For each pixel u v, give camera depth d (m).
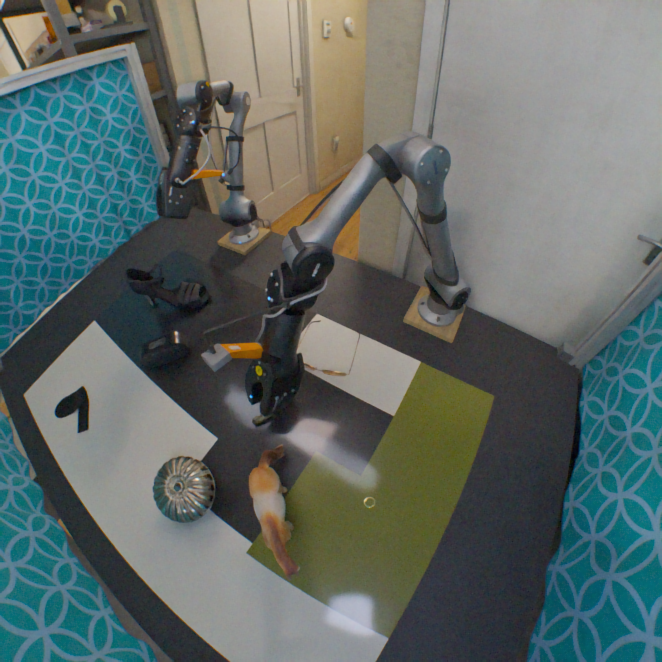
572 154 0.577
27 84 0.444
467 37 0.510
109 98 0.684
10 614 0.183
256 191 2.011
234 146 0.760
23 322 0.727
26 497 0.388
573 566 0.315
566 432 0.535
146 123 0.838
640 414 0.362
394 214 1.064
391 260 1.238
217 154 1.472
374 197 1.053
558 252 0.796
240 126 0.735
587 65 0.412
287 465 0.530
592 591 0.254
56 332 0.736
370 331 0.728
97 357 0.678
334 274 0.855
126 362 0.671
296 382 0.550
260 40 1.300
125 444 0.536
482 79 0.573
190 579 0.380
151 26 0.787
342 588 0.385
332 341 0.711
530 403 0.589
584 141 0.535
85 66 0.542
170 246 0.978
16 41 1.224
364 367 0.666
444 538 0.432
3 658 0.143
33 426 0.535
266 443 0.558
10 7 0.613
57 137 0.610
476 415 0.582
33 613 0.208
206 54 1.044
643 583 0.196
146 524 0.435
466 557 0.405
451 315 0.712
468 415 0.583
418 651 0.308
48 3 0.477
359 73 2.240
